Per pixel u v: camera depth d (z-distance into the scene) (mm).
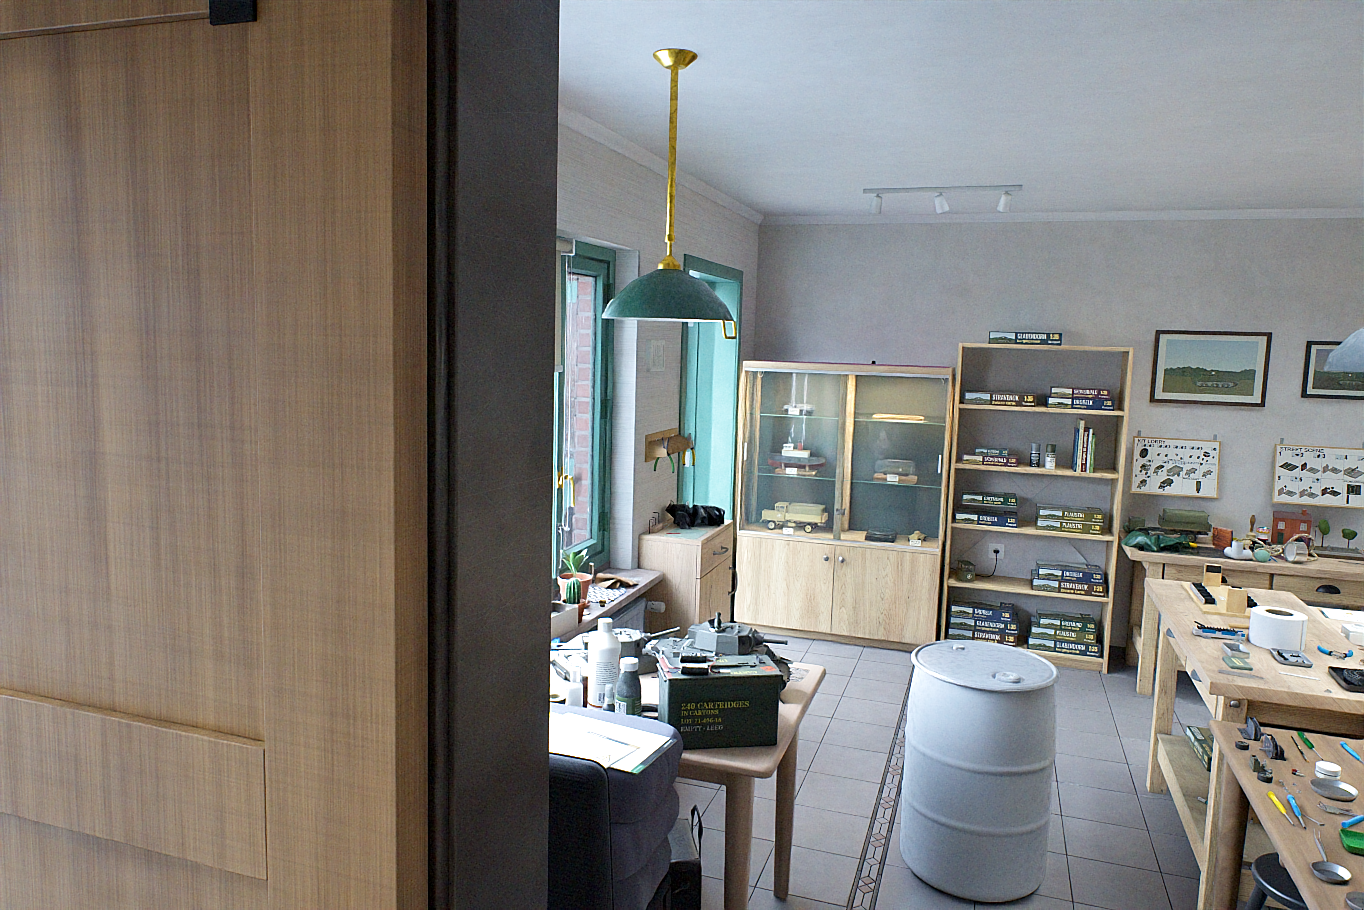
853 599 5552
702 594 4214
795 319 5918
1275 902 2803
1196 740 3610
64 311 702
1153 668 4900
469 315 664
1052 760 3047
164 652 703
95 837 746
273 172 617
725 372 5634
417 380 627
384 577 620
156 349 677
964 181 4432
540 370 772
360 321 606
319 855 661
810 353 5908
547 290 775
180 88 647
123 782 717
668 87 2924
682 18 2291
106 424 699
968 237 5539
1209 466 5216
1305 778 2316
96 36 666
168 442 681
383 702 630
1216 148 3567
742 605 5779
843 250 5780
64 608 732
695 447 5742
